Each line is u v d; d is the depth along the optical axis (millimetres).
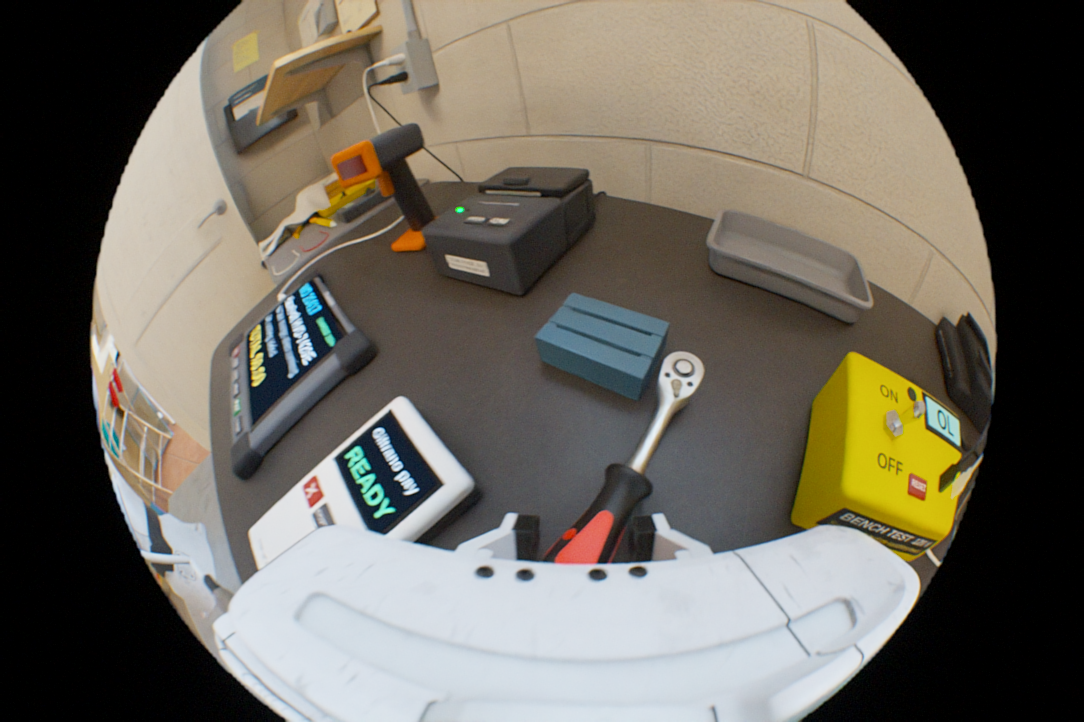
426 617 54
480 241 235
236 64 385
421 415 197
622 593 64
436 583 68
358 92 581
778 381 168
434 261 292
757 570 60
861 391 96
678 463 150
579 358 184
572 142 404
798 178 240
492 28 311
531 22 280
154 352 526
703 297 232
